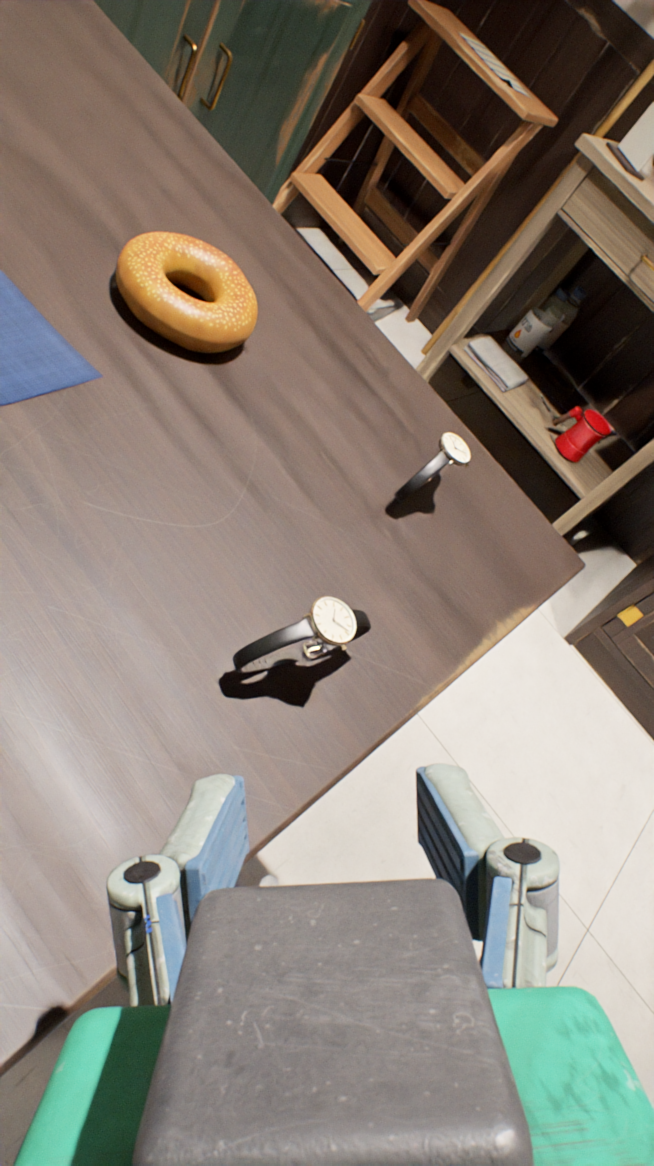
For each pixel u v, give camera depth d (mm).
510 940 127
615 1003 1351
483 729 1574
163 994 119
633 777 1736
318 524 476
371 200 2365
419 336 2449
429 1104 58
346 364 603
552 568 588
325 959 74
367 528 499
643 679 1802
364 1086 60
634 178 1571
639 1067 1301
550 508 2249
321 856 1218
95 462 411
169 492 426
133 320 497
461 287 2373
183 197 620
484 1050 63
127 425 439
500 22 2034
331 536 476
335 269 2413
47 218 511
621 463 2077
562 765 1636
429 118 2107
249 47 1251
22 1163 77
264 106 1381
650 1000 1395
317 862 1209
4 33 622
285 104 1411
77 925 280
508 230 2216
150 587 383
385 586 475
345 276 2421
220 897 85
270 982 72
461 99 2171
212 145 701
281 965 74
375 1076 61
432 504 553
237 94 1317
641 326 2075
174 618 380
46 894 280
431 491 562
